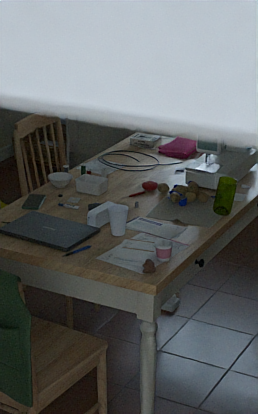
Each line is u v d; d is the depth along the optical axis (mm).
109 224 3540
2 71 377
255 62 322
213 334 4245
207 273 4839
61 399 3749
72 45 356
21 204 3729
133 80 348
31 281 3371
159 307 3163
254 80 325
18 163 4388
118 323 4338
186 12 329
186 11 329
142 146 4426
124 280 3113
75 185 3935
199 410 3680
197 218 3597
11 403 3040
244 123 332
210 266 4919
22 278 3388
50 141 6793
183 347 4135
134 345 4150
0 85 380
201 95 337
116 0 341
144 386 3255
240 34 322
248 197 3811
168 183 3962
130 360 4031
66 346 3261
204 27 327
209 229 3498
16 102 394
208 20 326
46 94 370
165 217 3604
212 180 3864
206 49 330
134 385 3846
